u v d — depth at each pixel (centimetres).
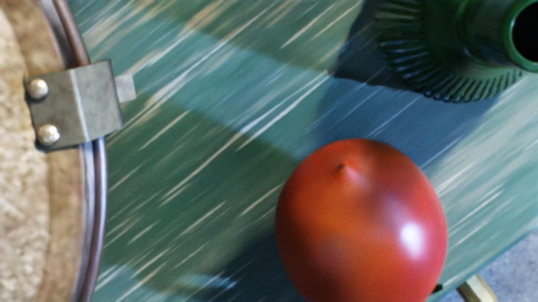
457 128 33.3
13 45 19.4
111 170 33.4
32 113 19.6
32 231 20.0
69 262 20.2
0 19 19.3
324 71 32.9
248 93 33.0
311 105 33.1
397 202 27.3
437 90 30.3
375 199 27.1
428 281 28.8
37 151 19.8
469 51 26.3
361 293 28.0
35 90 19.3
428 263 28.2
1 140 19.5
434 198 28.8
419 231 27.6
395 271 27.6
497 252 34.1
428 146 33.4
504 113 33.2
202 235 33.9
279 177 33.6
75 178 19.9
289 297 34.4
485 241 34.1
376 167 27.7
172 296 34.3
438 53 28.0
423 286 28.7
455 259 34.2
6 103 19.5
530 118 33.3
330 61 32.8
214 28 32.6
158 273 34.1
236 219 33.8
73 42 20.5
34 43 19.4
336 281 27.9
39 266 20.2
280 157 33.4
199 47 32.7
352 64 32.9
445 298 92.0
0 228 19.9
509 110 33.2
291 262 28.6
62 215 20.1
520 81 33.0
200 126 33.2
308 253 27.8
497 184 33.7
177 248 34.0
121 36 32.6
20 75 19.5
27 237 20.0
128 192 33.6
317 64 32.8
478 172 33.6
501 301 92.2
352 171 27.1
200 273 34.2
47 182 19.9
